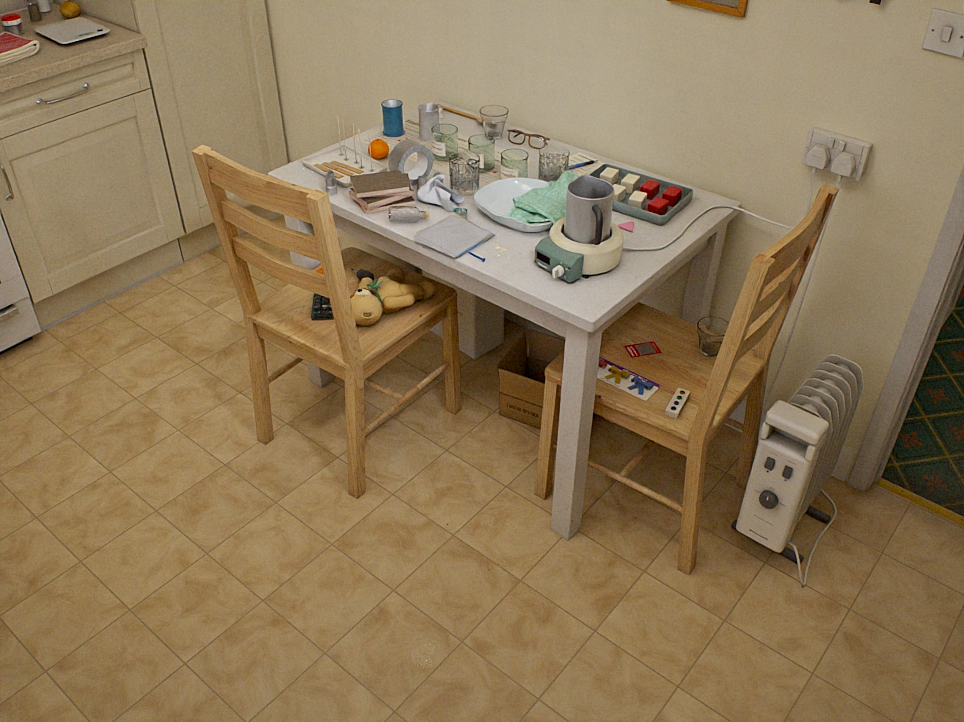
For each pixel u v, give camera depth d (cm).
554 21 240.8
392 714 191.9
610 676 199.9
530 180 227.8
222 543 229.5
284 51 323.6
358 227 228.9
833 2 191.2
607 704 194.4
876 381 228.6
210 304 317.2
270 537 231.2
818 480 217.3
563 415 207.5
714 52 214.9
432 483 247.2
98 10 292.6
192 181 320.3
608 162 245.4
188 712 191.4
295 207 191.0
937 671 200.8
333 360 220.9
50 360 290.1
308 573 222.0
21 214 274.2
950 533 234.5
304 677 198.8
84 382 281.2
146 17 281.1
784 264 176.1
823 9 193.3
